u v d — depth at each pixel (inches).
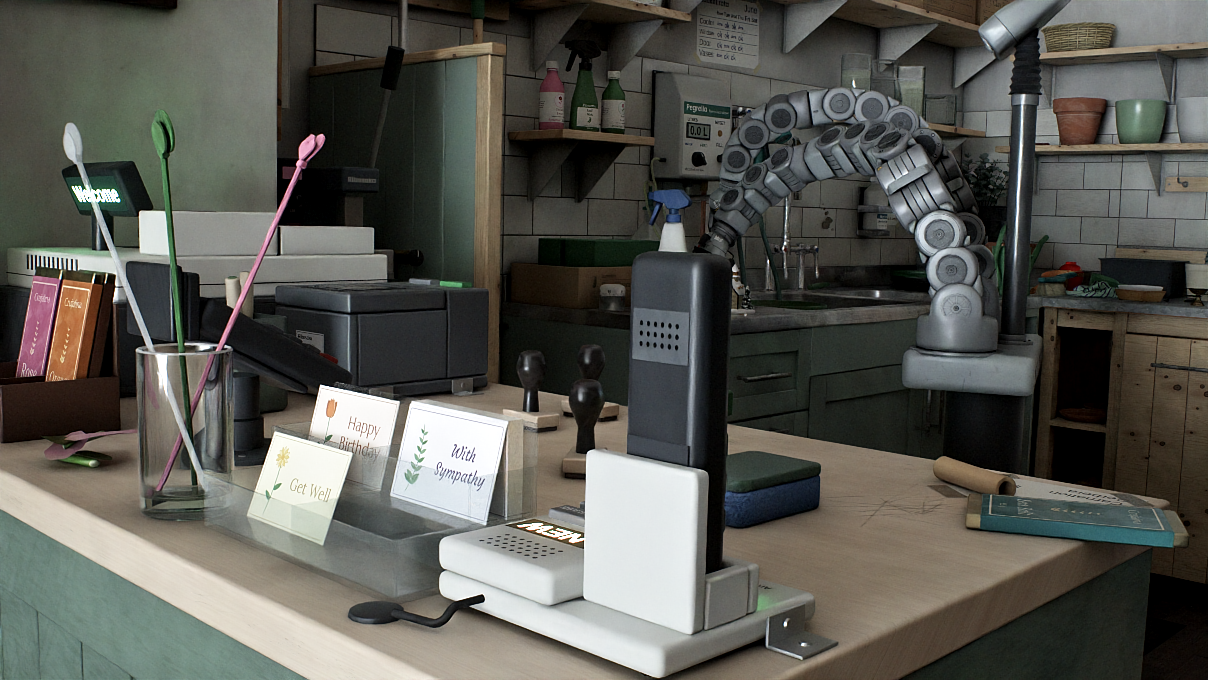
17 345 55.56
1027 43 98.30
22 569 34.94
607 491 21.73
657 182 133.62
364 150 95.57
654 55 131.82
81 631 31.94
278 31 71.25
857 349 120.25
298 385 38.42
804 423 114.63
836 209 159.78
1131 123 157.88
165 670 28.30
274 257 54.35
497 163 85.42
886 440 126.62
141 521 29.78
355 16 103.52
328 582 25.34
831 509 32.91
